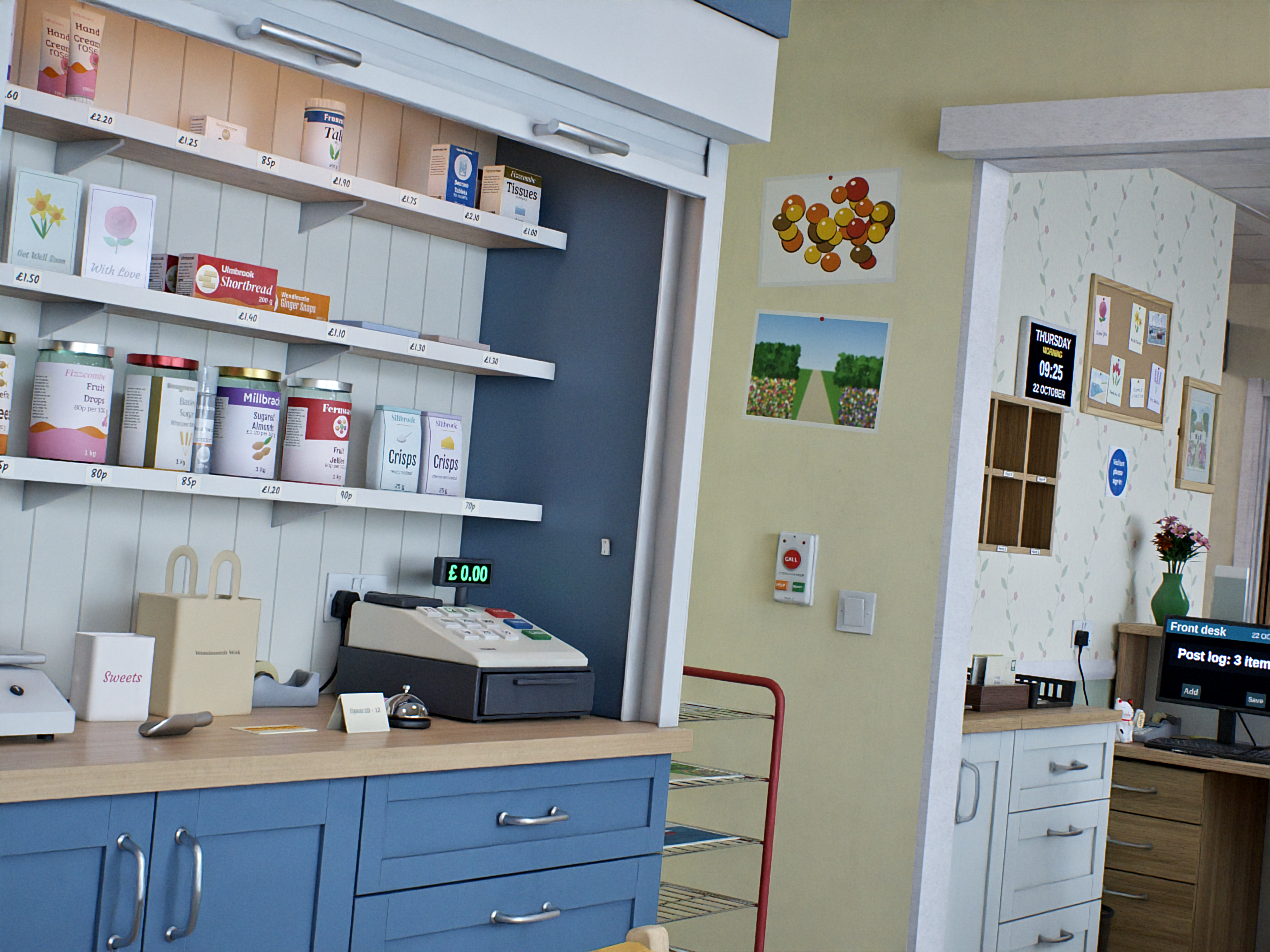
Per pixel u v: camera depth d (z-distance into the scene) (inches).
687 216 137.40
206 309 116.07
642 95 122.53
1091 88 150.82
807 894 160.73
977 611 215.84
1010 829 183.23
